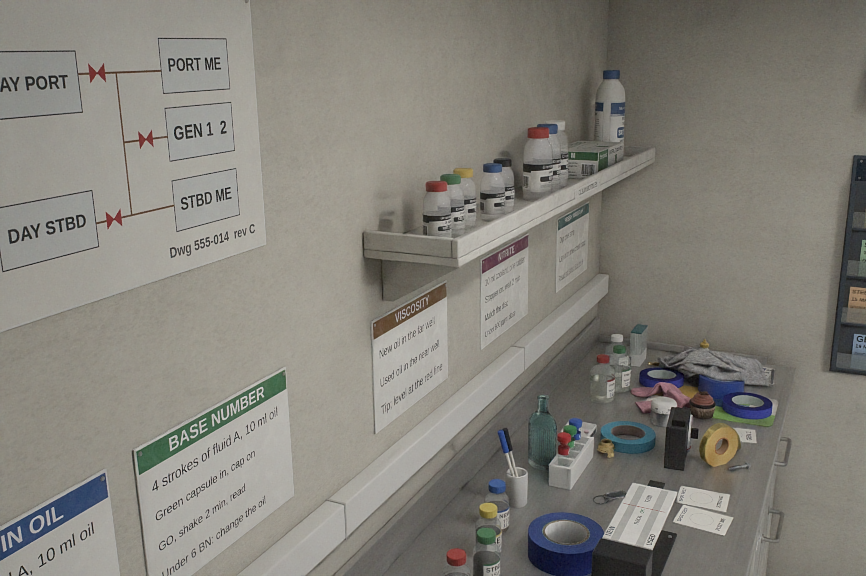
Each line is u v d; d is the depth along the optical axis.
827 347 2.455
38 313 0.833
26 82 0.795
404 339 1.539
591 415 2.186
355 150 1.330
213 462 1.095
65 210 0.849
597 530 1.577
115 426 0.943
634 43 2.488
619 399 2.283
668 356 2.504
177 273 1.001
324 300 1.295
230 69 1.046
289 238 1.198
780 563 2.674
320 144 1.242
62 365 0.869
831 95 2.294
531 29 1.955
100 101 0.874
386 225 1.443
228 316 1.096
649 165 2.554
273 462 1.214
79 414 0.896
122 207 0.914
